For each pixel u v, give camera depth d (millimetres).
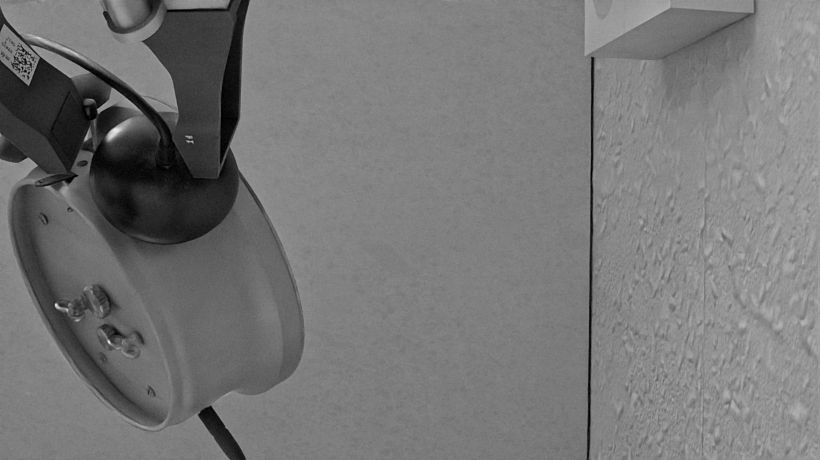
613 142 960
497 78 989
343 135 970
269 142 961
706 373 803
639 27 796
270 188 960
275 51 966
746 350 755
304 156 965
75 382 932
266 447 949
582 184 993
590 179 995
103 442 932
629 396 917
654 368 878
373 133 973
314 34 971
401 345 967
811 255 689
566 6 999
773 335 725
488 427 973
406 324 968
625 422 922
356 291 964
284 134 963
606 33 841
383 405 963
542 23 996
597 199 987
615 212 953
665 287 866
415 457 964
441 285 974
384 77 976
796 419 697
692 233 829
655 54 867
